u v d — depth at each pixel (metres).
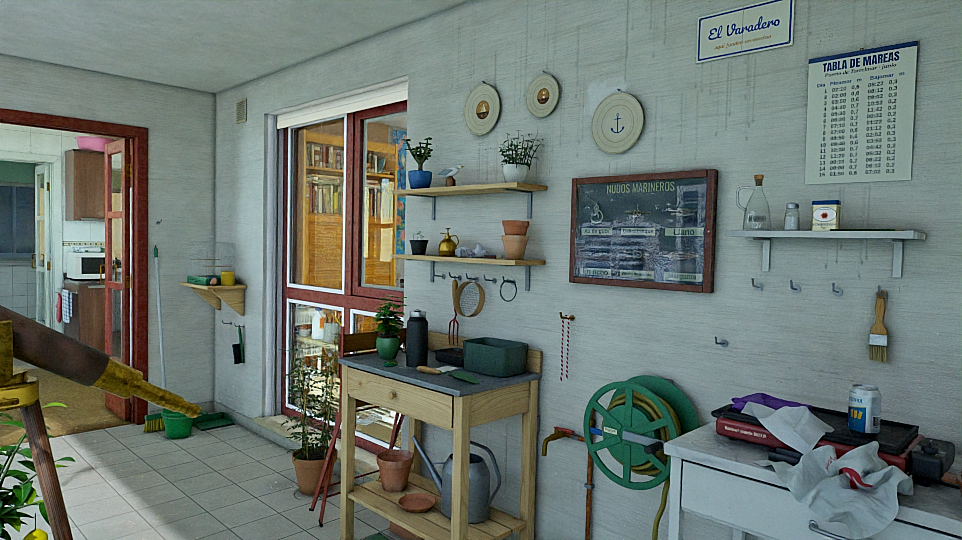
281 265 4.315
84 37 3.425
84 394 5.216
